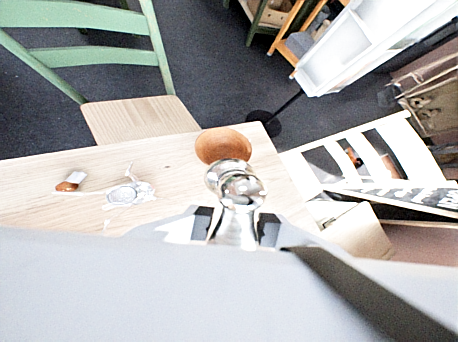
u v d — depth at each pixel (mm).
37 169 214
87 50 385
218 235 64
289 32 1456
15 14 284
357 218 809
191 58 1209
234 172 75
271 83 1466
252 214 64
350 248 741
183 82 1131
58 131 797
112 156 249
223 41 1379
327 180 1407
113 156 250
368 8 443
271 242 69
